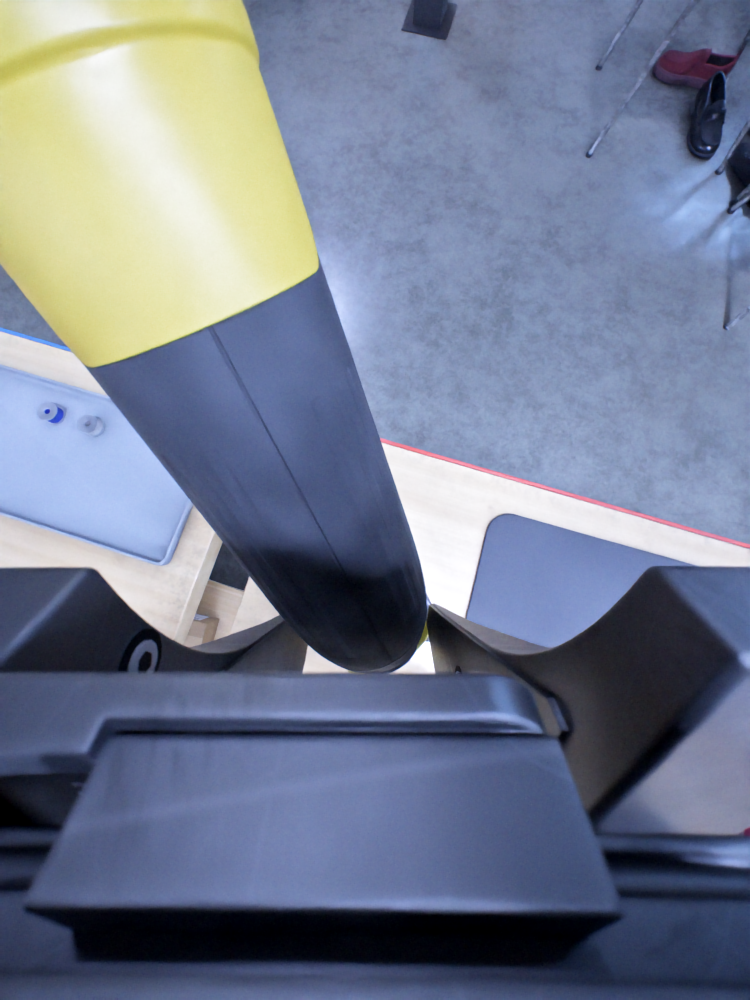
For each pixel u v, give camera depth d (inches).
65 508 15.37
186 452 2.10
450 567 14.84
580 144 59.81
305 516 2.40
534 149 59.78
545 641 14.16
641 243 56.30
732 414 51.13
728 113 60.40
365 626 3.18
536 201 57.98
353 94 62.41
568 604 14.39
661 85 61.67
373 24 65.14
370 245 57.01
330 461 2.32
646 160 59.03
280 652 4.03
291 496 2.30
